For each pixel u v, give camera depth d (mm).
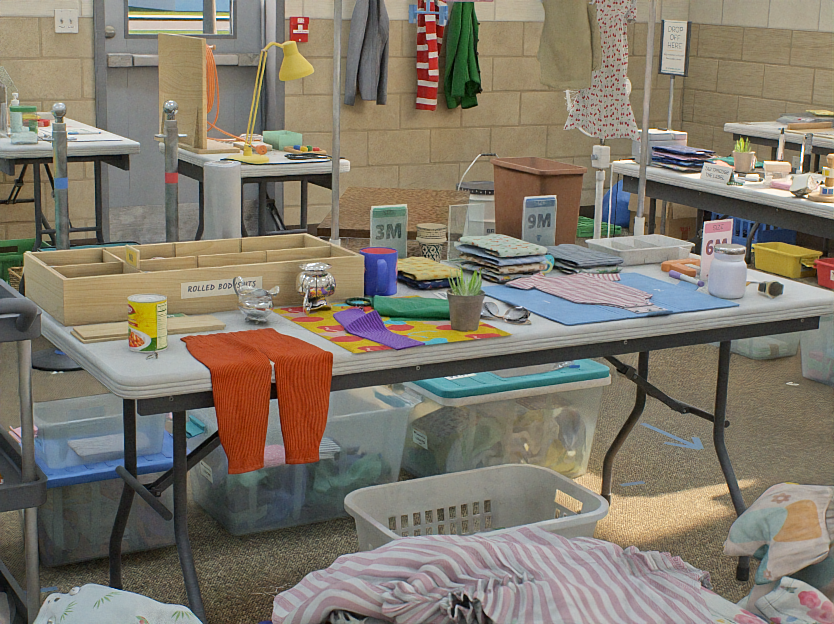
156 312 2809
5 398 5017
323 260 3270
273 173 5598
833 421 5016
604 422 4933
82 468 3623
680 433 4836
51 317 3079
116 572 3427
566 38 3788
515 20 8437
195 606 2942
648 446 4692
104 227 7463
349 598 1266
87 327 2953
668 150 5746
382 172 8215
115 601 1155
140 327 2808
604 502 3413
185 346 2873
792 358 5846
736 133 7658
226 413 2736
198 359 2769
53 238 7158
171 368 2713
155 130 7662
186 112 5983
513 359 3110
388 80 8109
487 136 8511
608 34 3859
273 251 3374
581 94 4025
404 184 8303
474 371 3066
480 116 8457
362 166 8145
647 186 5852
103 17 7229
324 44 7869
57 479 3537
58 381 5240
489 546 1307
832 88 8060
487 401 4103
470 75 8161
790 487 1364
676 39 7724
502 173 7030
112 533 3385
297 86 7843
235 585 3547
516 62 8500
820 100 8147
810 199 5051
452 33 8109
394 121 8183
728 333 3403
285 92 7815
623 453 4616
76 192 7365
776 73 8429
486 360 3075
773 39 8425
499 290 3440
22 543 3768
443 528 3949
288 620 1333
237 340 2869
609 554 1322
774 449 4697
